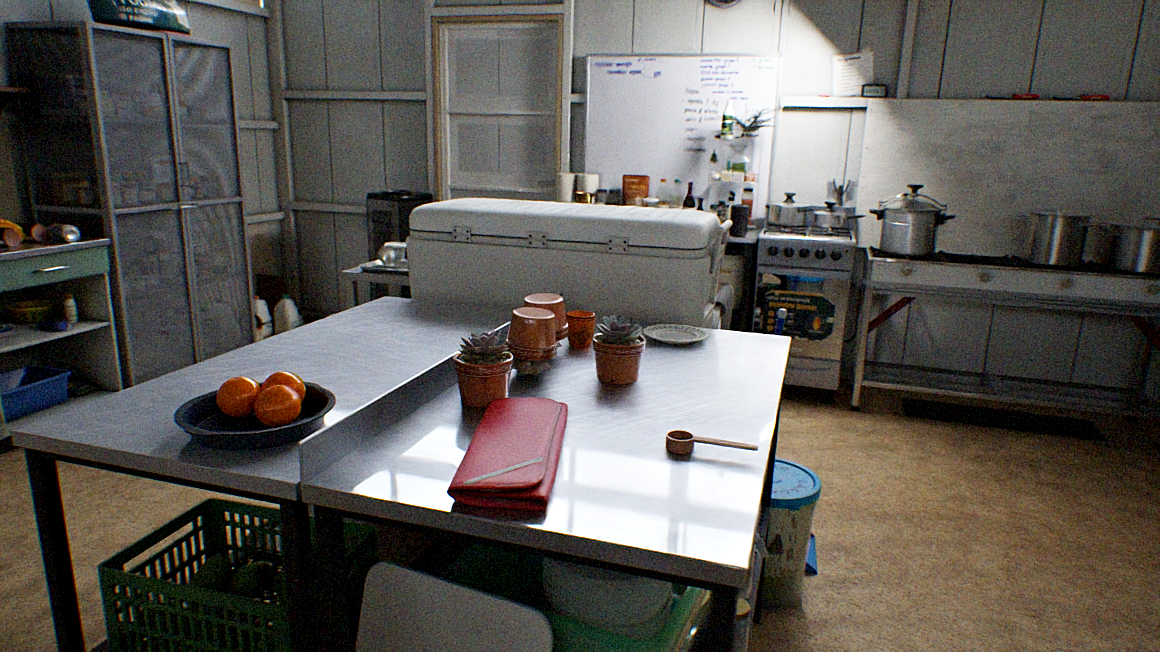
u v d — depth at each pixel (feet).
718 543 3.384
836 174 14.555
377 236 16.348
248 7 16.584
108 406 4.806
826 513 9.790
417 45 16.528
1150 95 12.782
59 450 4.317
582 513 3.625
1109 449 12.104
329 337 6.497
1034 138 13.257
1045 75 13.167
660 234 7.218
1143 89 12.792
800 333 13.610
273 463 4.066
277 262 18.530
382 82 16.994
